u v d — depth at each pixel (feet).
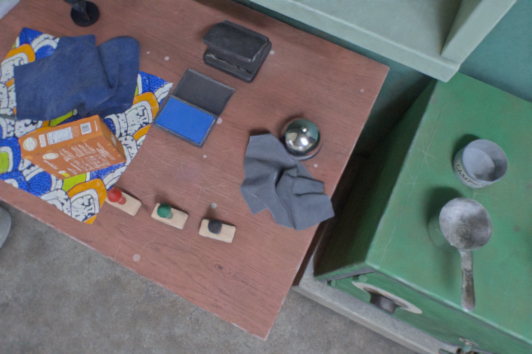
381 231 2.012
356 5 1.029
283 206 2.335
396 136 2.782
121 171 2.395
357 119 2.522
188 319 4.498
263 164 2.356
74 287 4.585
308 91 2.577
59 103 2.398
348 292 3.441
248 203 2.345
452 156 2.139
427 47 0.994
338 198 3.930
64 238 4.753
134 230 2.292
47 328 4.446
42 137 1.992
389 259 1.970
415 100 2.701
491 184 2.094
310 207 2.308
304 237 2.293
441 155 2.140
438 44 0.997
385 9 1.027
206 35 2.425
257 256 2.258
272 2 1.070
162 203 2.342
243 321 2.152
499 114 2.218
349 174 4.005
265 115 2.522
